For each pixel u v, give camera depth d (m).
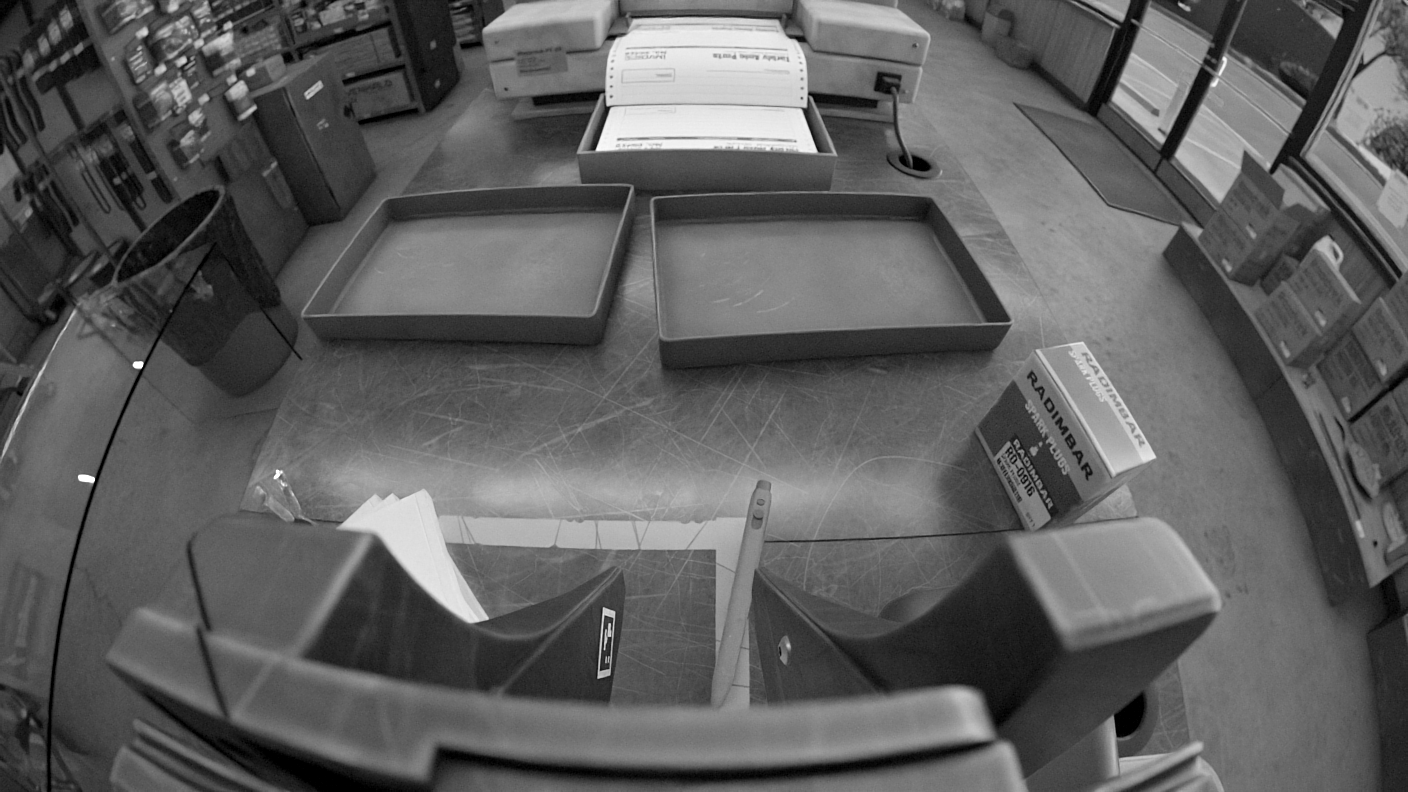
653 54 0.537
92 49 0.730
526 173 0.555
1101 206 2.427
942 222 0.466
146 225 1.659
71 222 1.455
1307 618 1.045
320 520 0.315
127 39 0.785
